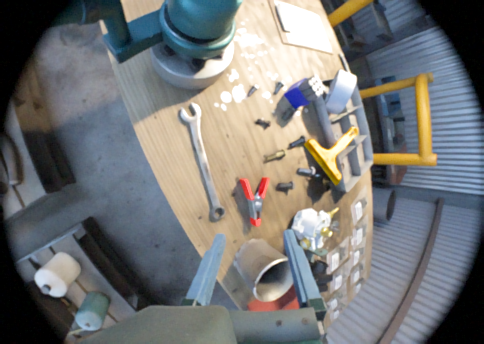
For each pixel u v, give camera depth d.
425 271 0.849
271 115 0.348
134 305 0.735
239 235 0.337
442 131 1.174
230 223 0.326
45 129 0.621
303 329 0.065
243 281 0.353
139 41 0.151
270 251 0.300
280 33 0.338
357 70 1.760
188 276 1.131
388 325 0.742
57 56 0.597
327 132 0.405
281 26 0.338
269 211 0.366
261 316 0.077
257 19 0.311
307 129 0.400
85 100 0.737
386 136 1.421
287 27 0.335
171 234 1.060
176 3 0.119
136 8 0.200
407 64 1.204
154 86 0.240
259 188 0.345
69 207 0.741
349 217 0.537
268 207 0.364
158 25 0.157
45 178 0.562
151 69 0.234
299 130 0.387
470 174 1.008
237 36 0.295
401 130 1.514
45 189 0.501
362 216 0.594
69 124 0.707
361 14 1.302
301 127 0.390
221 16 0.138
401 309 0.735
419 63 1.097
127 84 0.220
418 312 0.688
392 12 1.027
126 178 0.907
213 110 0.291
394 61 1.307
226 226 0.323
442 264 0.849
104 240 0.837
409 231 1.342
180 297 1.109
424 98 0.593
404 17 0.964
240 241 0.340
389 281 1.034
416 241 1.204
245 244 0.340
